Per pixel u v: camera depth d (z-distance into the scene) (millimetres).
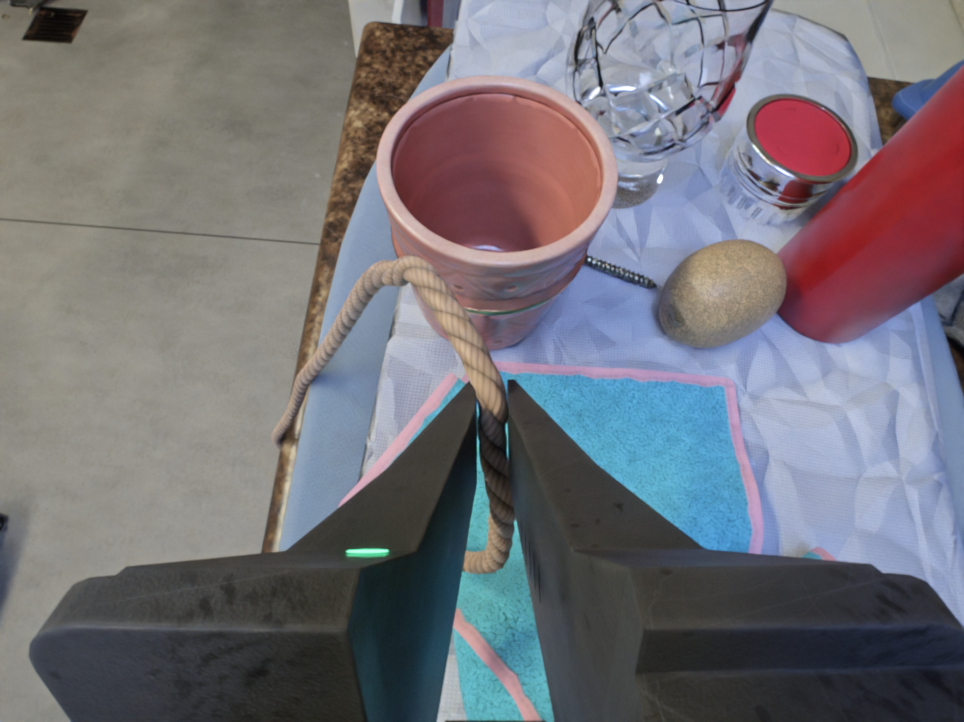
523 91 196
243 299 1382
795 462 242
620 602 54
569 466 90
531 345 254
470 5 339
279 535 320
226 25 1743
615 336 259
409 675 72
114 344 1313
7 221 1420
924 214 190
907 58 591
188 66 1666
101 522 1161
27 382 1263
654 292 270
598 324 261
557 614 82
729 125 316
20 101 1573
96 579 51
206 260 1416
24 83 1600
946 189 181
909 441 249
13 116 1551
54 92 1594
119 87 1617
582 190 202
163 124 1574
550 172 217
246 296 1386
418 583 73
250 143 1569
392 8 1159
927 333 275
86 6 1737
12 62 1628
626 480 230
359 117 444
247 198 1497
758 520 215
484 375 114
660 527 75
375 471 225
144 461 1215
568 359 253
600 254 276
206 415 1264
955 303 394
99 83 1618
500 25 334
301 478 227
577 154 200
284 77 1673
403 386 243
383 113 447
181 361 1309
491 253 167
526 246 255
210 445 1239
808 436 247
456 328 117
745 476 226
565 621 77
